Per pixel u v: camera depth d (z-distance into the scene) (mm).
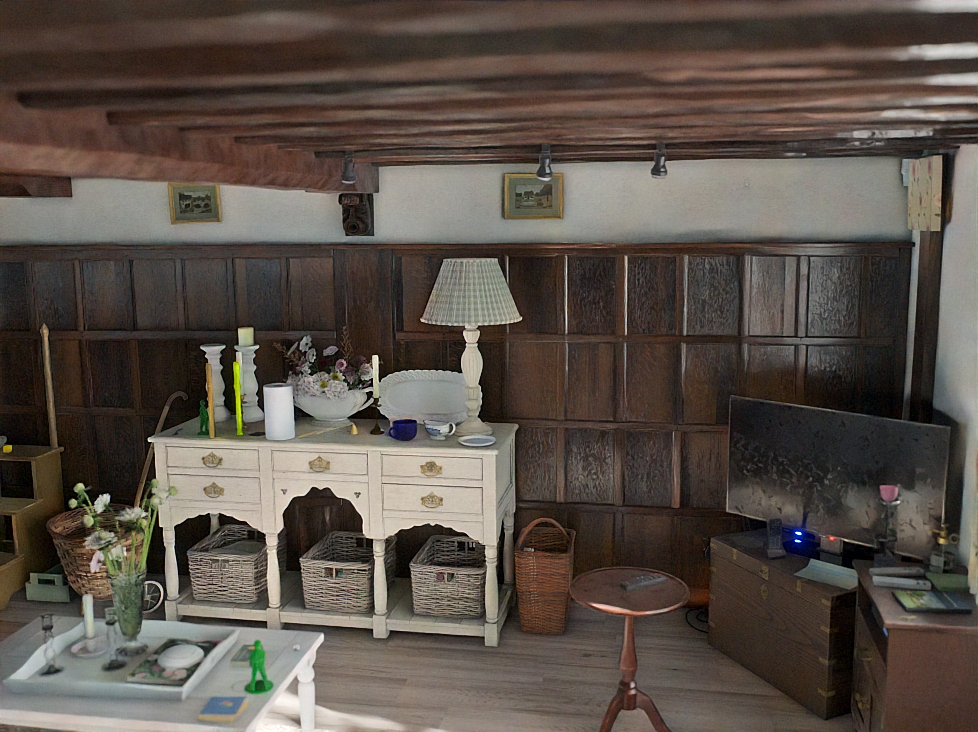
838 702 3481
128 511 2957
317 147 3302
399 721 3491
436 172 4403
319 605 4267
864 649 3139
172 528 4311
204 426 4424
